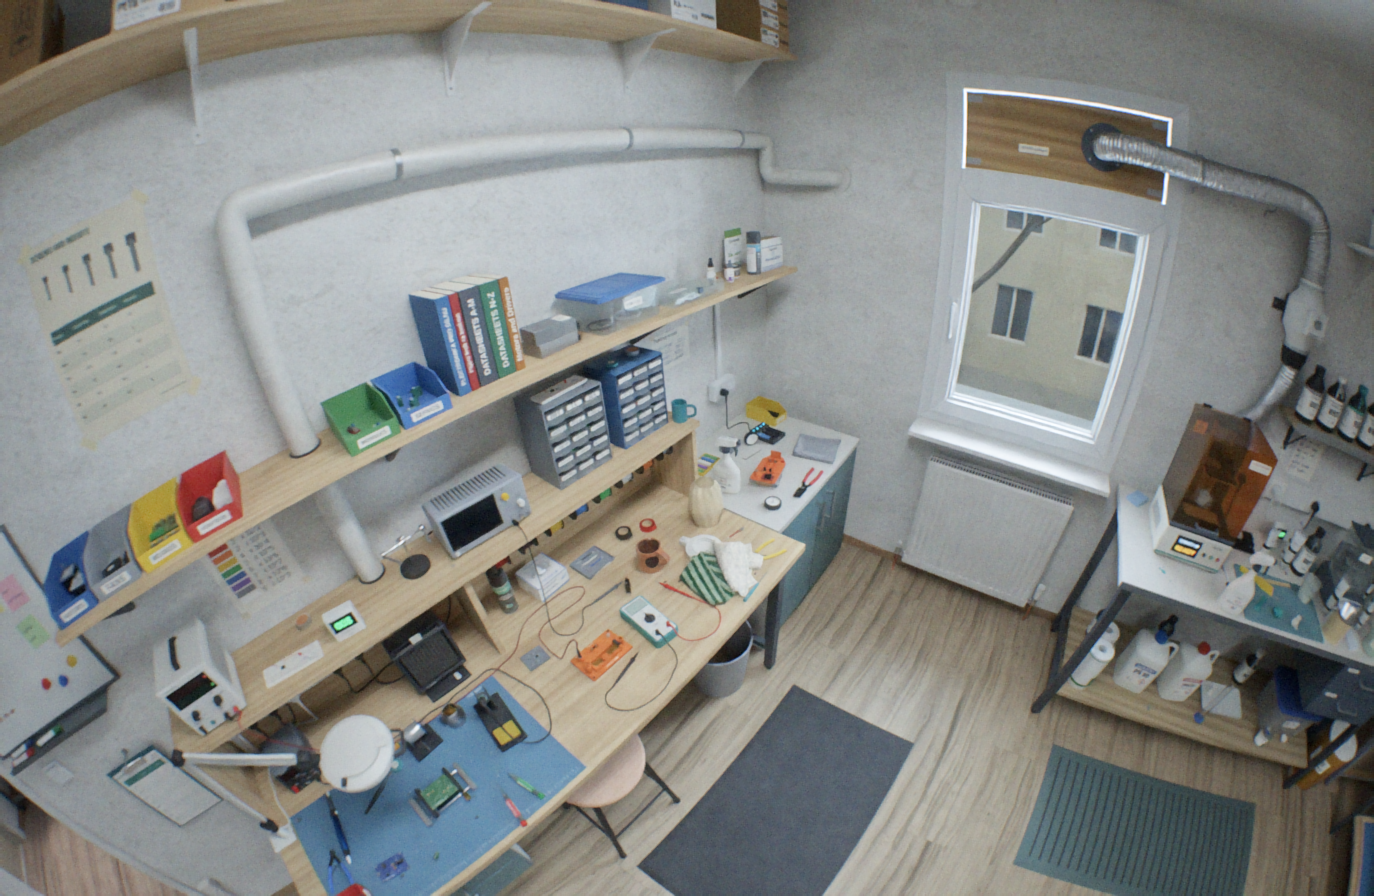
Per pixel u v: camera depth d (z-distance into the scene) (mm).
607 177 1392
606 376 1430
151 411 611
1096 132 1114
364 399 990
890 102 1529
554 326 1215
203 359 690
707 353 2060
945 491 1982
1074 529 1719
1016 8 1055
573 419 1403
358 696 1075
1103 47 935
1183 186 971
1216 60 669
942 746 1517
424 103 898
